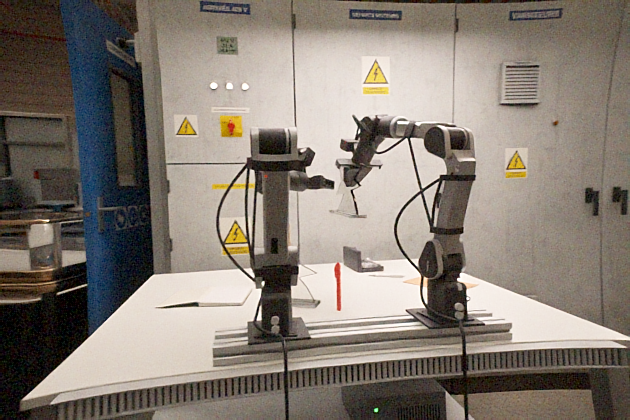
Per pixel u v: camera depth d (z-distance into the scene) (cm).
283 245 83.4
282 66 189.9
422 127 93.8
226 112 187.1
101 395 74.0
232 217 190.3
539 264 217.3
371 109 198.0
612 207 221.5
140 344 94.8
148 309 121.8
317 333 87.2
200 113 185.3
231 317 111.4
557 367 89.8
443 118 204.1
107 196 206.5
